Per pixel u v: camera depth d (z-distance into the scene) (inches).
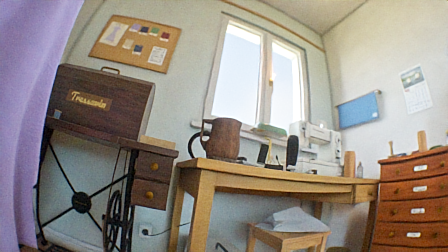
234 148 25.23
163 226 36.20
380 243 22.38
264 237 29.71
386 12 38.72
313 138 35.21
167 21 48.82
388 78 40.87
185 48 48.64
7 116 4.60
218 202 41.94
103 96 24.55
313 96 62.32
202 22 52.99
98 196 32.69
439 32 18.29
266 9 66.42
